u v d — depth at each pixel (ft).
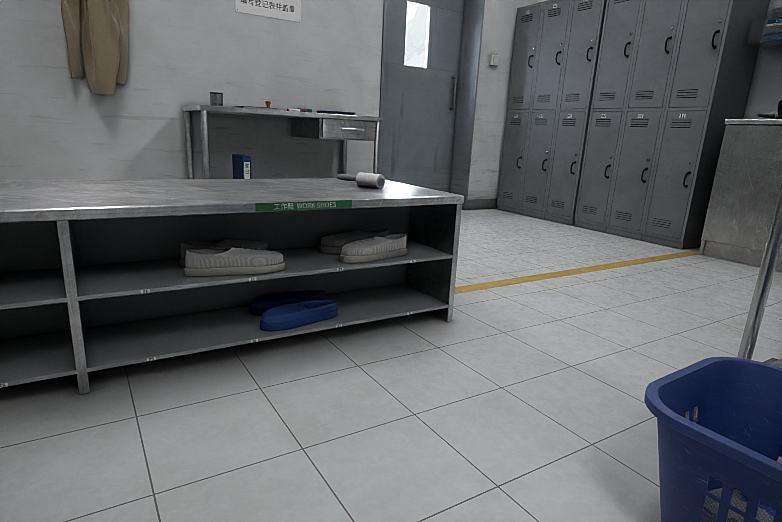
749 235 9.885
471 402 4.341
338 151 12.825
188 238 5.230
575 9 12.859
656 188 11.536
